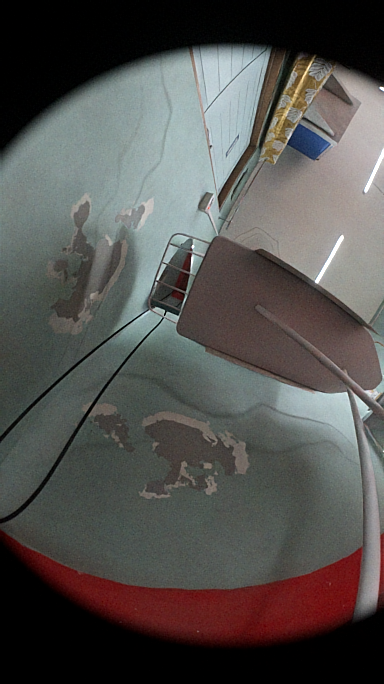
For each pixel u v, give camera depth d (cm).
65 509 13.4
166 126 18.1
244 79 20.9
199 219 87.5
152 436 35.2
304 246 210.9
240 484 34.3
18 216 7.7
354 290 239.5
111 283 38.7
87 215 19.0
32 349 18.6
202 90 18.2
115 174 18.4
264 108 49.1
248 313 59.5
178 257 50.9
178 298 57.3
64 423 25.2
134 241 39.3
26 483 11.7
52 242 15.2
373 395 129.3
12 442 14.0
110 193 20.6
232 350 66.1
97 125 7.9
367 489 16.3
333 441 63.4
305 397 86.5
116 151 14.5
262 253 47.6
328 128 71.7
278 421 60.8
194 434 41.4
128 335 61.3
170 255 75.4
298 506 33.0
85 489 18.4
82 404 31.2
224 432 46.4
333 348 67.1
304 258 219.1
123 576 9.4
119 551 12.8
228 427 48.7
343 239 202.6
